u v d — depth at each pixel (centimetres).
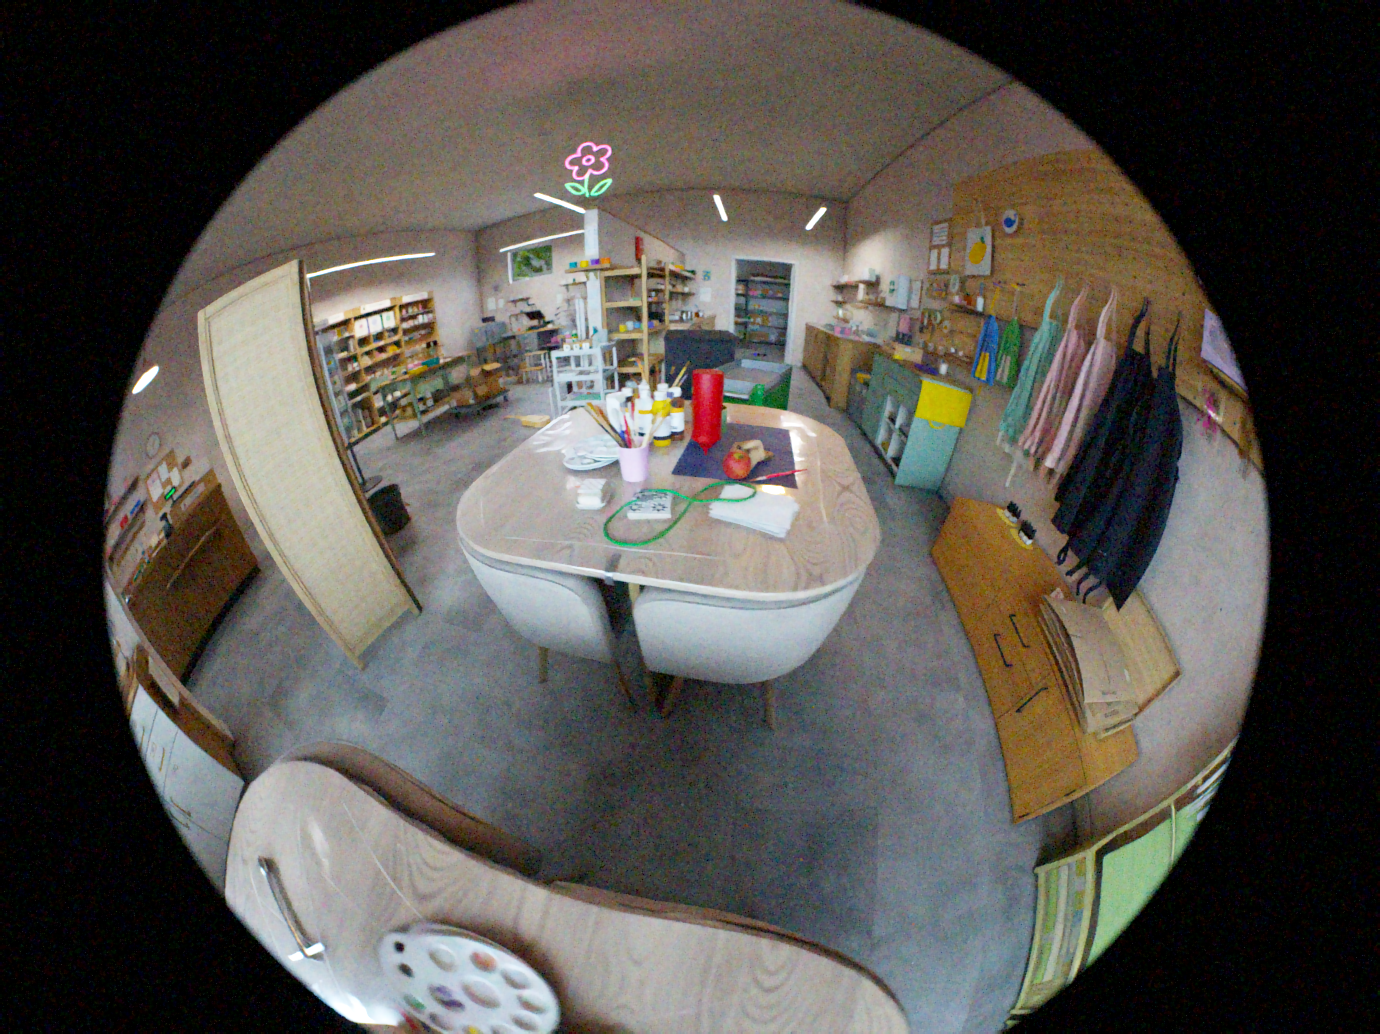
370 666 117.4
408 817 28.8
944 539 167.0
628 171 320.3
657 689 116.3
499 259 523.2
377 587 119.8
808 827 82.6
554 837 79.3
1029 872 44.8
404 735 96.9
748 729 110.7
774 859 75.6
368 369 376.4
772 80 87.7
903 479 241.6
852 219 373.7
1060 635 69.8
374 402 383.5
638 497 78.0
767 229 450.8
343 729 90.7
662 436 100.6
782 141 206.5
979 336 159.3
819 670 127.9
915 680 120.4
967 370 182.0
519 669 126.6
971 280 148.0
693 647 70.5
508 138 155.2
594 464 90.3
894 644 135.1
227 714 63.6
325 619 95.7
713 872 73.4
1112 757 40.1
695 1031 10.2
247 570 141.3
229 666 86.5
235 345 30.2
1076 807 53.8
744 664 72.7
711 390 81.8
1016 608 101.9
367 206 161.0
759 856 76.7
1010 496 152.1
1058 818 55.9
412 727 100.2
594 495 75.7
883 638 138.0
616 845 79.5
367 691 107.5
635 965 17.5
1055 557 112.7
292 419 65.6
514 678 123.2
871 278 326.7
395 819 25.5
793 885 68.2
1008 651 102.1
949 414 194.9
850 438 315.0
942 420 199.2
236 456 46.9
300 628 125.3
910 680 120.7
